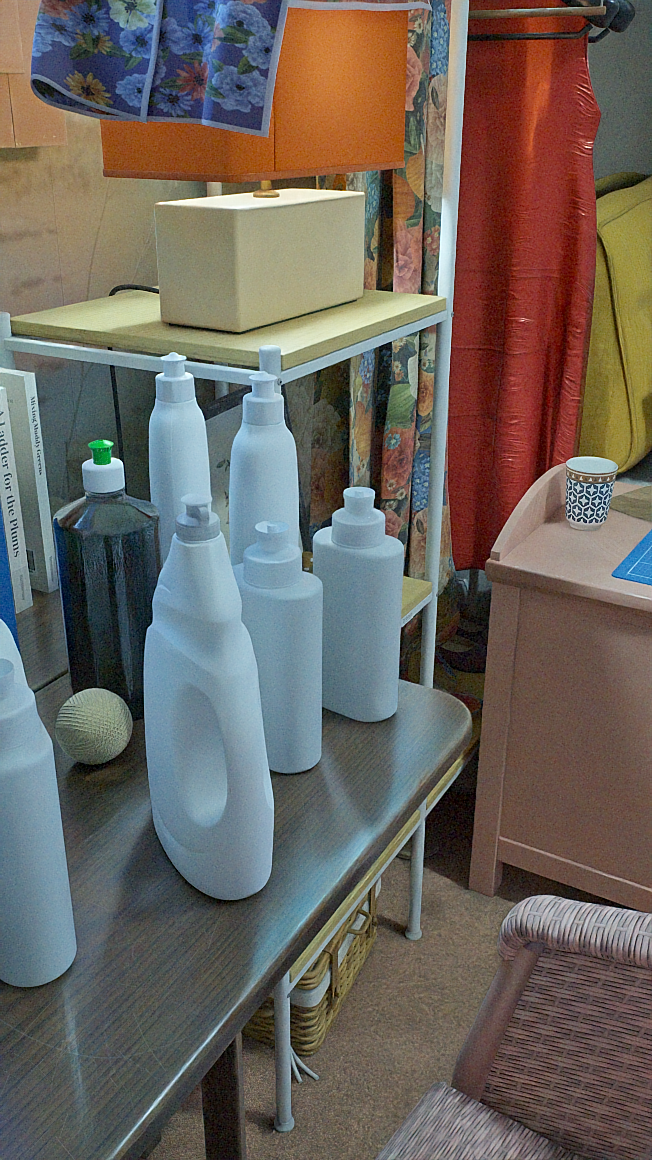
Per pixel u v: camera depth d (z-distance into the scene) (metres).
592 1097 0.897
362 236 1.210
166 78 0.928
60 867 0.608
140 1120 0.545
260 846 0.674
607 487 1.617
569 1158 0.905
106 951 0.653
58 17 0.933
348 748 0.861
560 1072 0.912
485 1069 0.974
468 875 1.847
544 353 1.778
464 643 2.050
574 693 1.577
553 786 1.657
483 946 1.691
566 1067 0.908
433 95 1.446
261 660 0.791
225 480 1.232
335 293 1.187
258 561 0.763
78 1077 0.568
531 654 1.591
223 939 0.663
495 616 1.590
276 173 0.989
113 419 1.441
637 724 1.542
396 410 1.536
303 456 1.928
